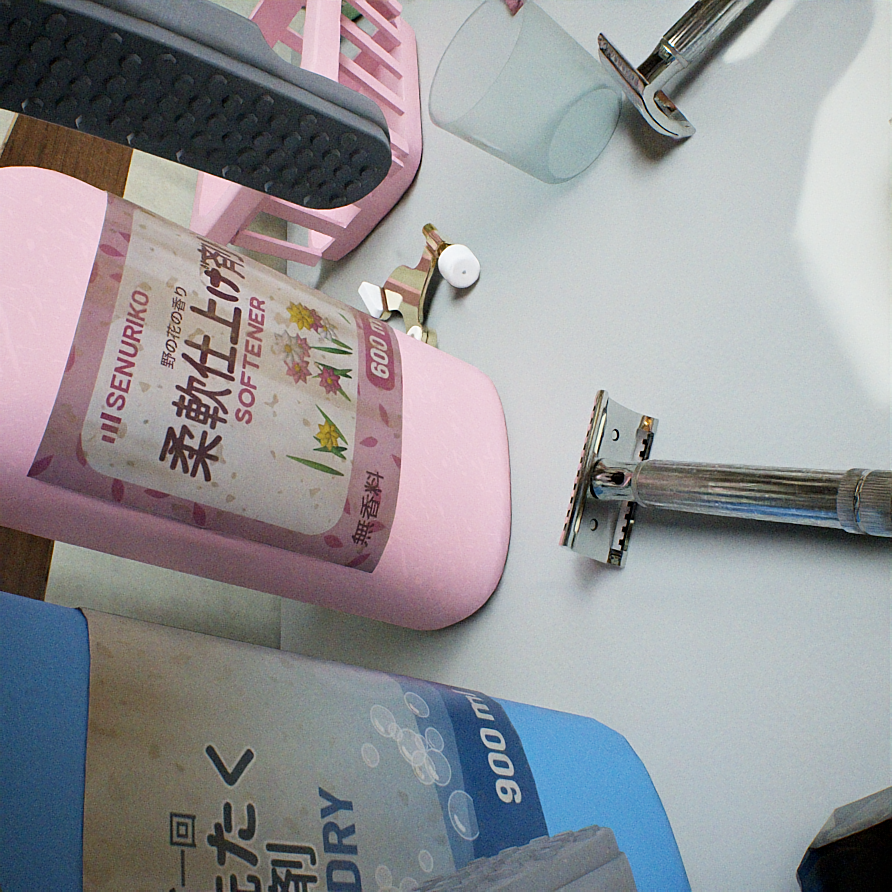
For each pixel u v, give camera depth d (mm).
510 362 312
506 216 346
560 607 254
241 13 677
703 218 258
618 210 291
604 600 241
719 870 189
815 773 179
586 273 294
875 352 199
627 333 268
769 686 194
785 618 197
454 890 93
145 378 214
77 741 126
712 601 214
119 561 363
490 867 102
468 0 442
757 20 265
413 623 281
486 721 185
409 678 188
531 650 258
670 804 205
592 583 247
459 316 351
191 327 228
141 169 503
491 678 268
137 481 210
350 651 336
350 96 142
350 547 243
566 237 310
